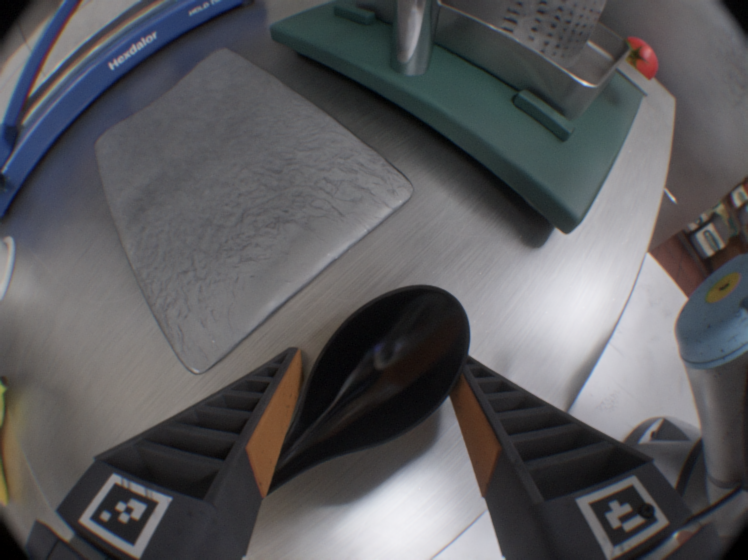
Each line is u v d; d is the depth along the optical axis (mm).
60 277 143
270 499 114
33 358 122
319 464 121
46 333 130
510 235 159
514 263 154
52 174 176
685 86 276
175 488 58
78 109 187
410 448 125
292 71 202
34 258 147
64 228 156
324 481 119
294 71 202
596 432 62
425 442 126
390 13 170
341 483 119
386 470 121
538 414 77
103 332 134
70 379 122
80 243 152
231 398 87
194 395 128
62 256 148
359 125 181
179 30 221
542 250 157
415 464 122
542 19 133
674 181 439
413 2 111
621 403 217
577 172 140
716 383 79
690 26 164
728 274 96
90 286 143
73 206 162
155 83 207
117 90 211
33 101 175
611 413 215
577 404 219
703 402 91
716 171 319
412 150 175
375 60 163
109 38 169
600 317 145
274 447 83
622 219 168
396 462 122
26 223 158
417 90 154
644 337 238
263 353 136
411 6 113
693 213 432
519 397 87
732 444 61
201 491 58
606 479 56
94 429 115
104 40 167
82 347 130
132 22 177
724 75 167
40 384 117
